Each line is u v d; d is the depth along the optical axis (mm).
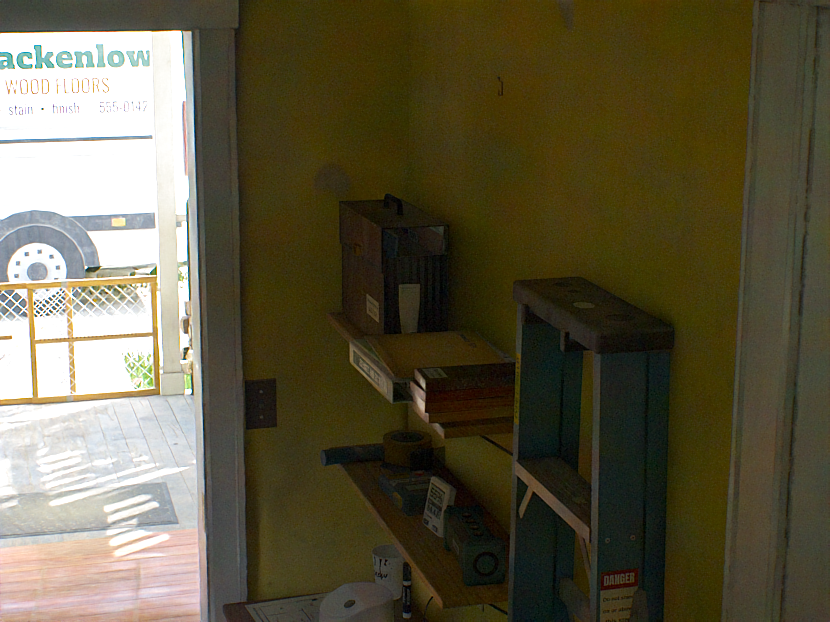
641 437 2309
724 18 2107
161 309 7819
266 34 3445
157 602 5484
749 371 2058
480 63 3078
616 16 2444
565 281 2571
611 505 2316
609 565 2333
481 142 3102
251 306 3571
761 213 2002
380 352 2987
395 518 3153
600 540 2321
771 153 1968
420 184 3524
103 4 3308
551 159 2746
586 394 2657
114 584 5632
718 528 2216
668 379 2304
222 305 3532
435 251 3226
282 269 3573
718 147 2146
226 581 3682
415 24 3485
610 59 2476
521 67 2861
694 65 2200
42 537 6061
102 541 6025
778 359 1983
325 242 3588
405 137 3588
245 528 3660
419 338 3091
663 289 2341
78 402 7783
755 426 2051
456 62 3222
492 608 3215
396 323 3186
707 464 2237
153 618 5357
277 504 3696
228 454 3614
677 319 2302
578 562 2740
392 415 3730
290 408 3652
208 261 3501
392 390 2832
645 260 2396
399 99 3564
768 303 1998
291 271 3580
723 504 2197
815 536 2037
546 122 2758
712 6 2137
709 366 2212
